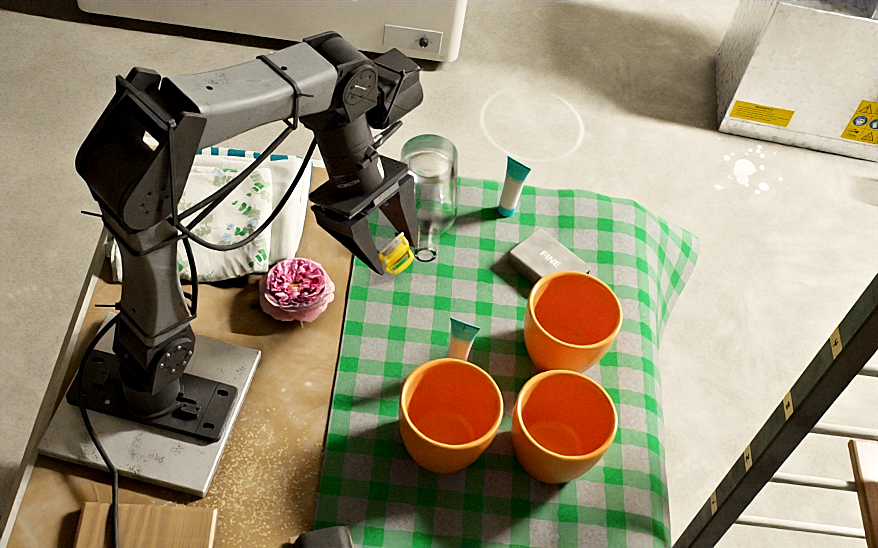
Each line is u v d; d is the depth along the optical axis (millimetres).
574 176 2606
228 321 1344
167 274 1044
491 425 1215
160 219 968
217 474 1214
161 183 935
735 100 2676
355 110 1094
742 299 2430
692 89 2861
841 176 2722
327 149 1145
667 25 3019
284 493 1210
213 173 1445
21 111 2515
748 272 2482
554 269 1424
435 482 1238
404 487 1229
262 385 1293
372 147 1157
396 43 2701
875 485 1510
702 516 1650
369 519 1199
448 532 1200
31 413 2039
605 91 2813
